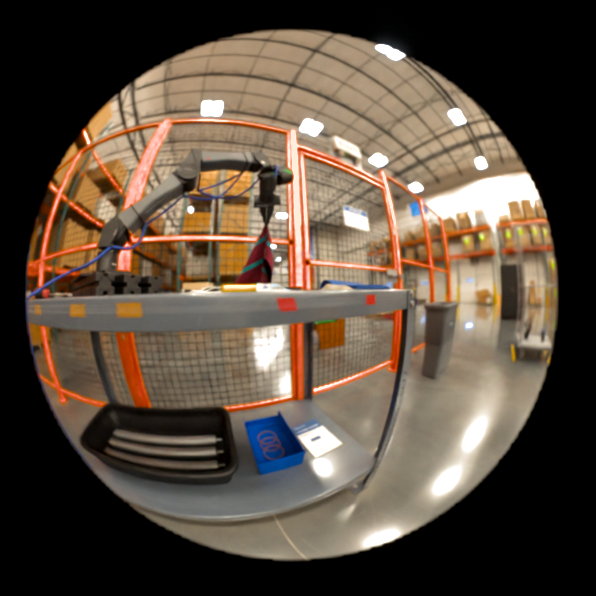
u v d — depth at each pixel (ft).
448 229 24.710
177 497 0.602
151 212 1.062
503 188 10.744
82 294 0.586
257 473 1.274
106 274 0.584
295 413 2.552
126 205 2.128
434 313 4.168
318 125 16.673
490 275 19.334
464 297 25.694
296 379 3.674
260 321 0.744
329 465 1.385
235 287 0.973
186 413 1.826
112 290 0.617
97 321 0.435
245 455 1.559
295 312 0.811
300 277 3.651
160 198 1.034
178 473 0.765
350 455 1.500
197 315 0.638
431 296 6.456
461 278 26.246
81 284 0.594
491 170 11.714
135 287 0.782
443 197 26.923
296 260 3.613
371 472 1.228
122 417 1.328
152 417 1.586
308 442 1.828
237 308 0.705
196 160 1.129
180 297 0.610
